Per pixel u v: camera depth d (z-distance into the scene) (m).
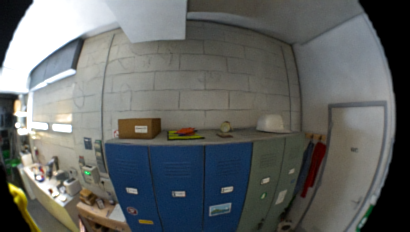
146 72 1.058
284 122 1.231
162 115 1.082
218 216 0.622
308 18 0.530
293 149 0.675
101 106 0.998
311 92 1.056
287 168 0.673
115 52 1.010
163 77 1.077
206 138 0.727
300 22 0.650
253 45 1.174
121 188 0.554
